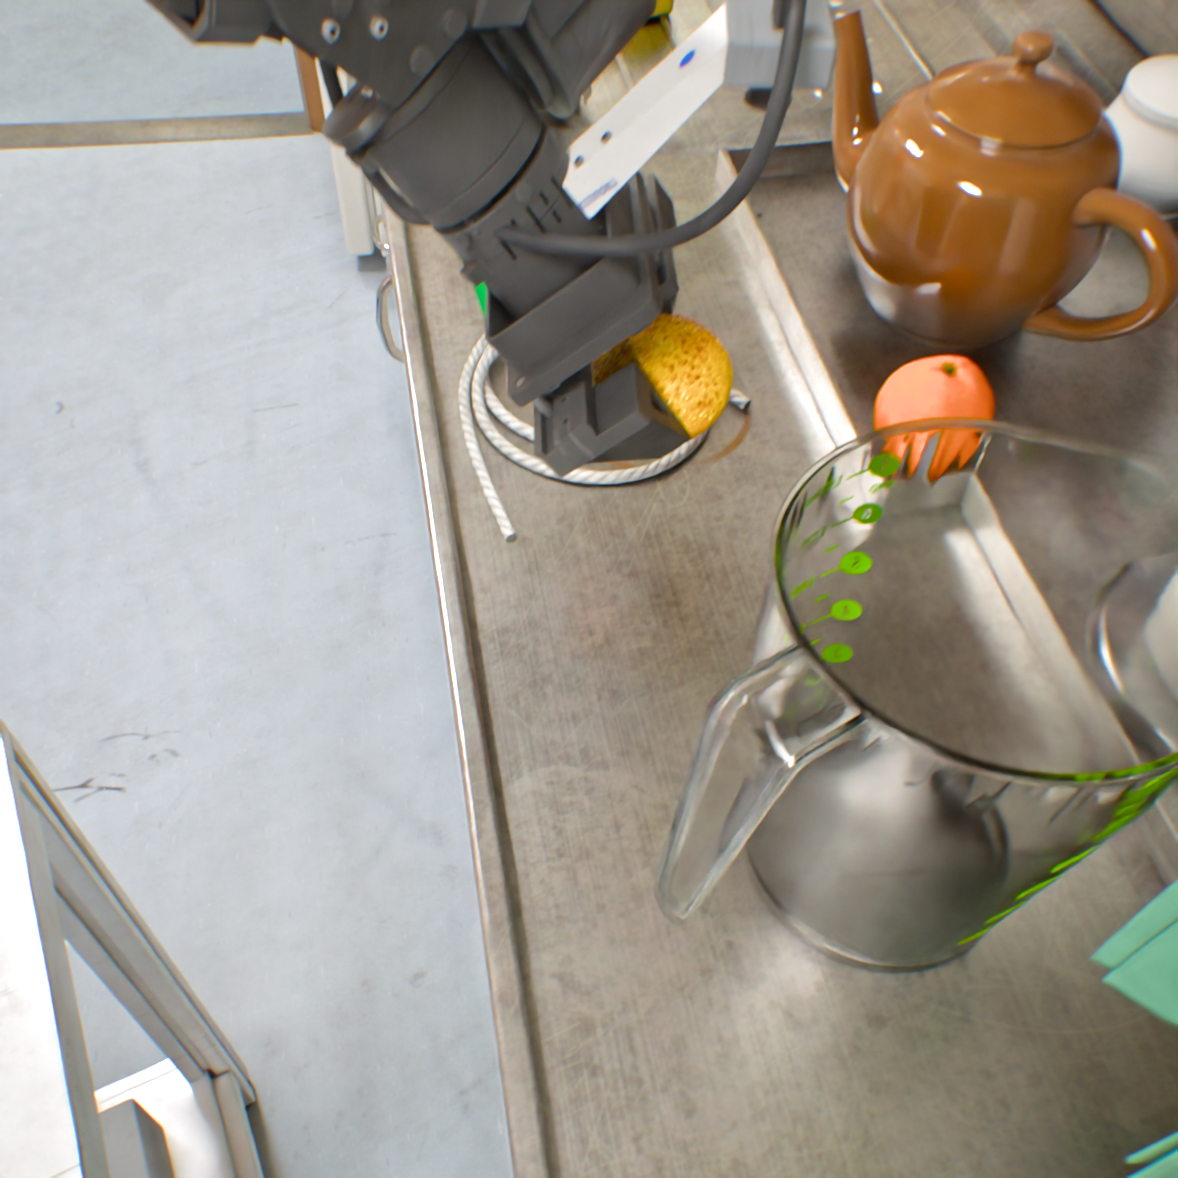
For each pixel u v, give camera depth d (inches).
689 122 30.87
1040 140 21.74
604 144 15.97
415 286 26.27
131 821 56.73
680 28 34.66
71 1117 21.38
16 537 68.04
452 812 57.46
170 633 63.98
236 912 53.93
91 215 88.46
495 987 15.72
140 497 70.37
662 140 15.75
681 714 19.15
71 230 87.17
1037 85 22.13
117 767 58.59
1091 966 16.66
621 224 17.06
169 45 104.98
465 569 21.02
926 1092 15.50
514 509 22.01
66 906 31.12
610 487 22.46
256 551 67.94
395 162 15.64
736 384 24.48
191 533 68.67
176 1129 42.53
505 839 17.61
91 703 60.96
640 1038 15.81
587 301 16.56
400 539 68.90
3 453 72.33
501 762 18.46
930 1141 15.12
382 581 66.79
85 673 62.14
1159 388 24.69
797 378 24.65
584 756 18.58
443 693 61.96
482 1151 47.79
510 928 16.25
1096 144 22.37
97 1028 50.51
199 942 53.00
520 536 21.57
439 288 26.25
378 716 60.92
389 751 59.59
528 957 16.46
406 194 16.27
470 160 15.53
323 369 78.36
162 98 99.38
